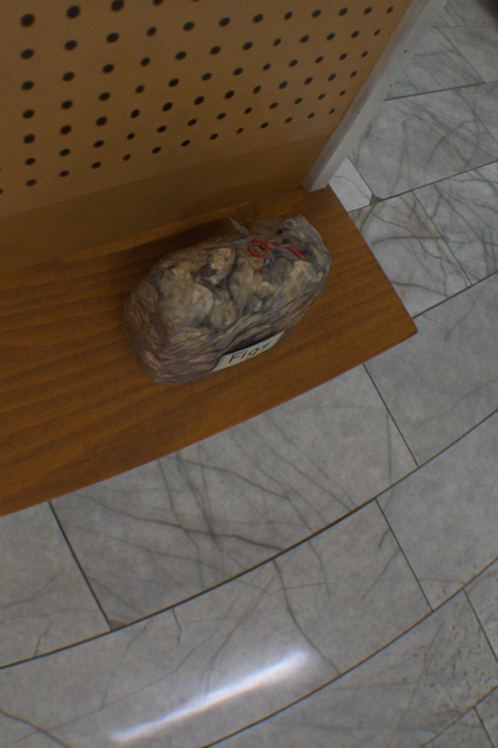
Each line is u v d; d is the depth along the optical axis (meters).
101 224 0.506
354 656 0.483
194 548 0.524
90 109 0.362
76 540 0.504
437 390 0.675
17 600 0.457
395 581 0.538
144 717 0.414
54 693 0.411
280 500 0.568
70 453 0.438
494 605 0.533
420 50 1.053
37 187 0.410
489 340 0.732
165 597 0.491
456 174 0.886
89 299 0.510
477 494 0.611
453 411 0.664
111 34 0.310
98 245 0.540
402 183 0.842
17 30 0.275
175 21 0.323
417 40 0.435
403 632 0.505
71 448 0.440
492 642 0.505
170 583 0.500
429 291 0.751
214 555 0.524
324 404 0.636
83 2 0.279
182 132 0.434
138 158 0.439
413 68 1.011
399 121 0.916
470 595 0.538
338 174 0.819
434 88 0.995
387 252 0.767
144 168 0.456
